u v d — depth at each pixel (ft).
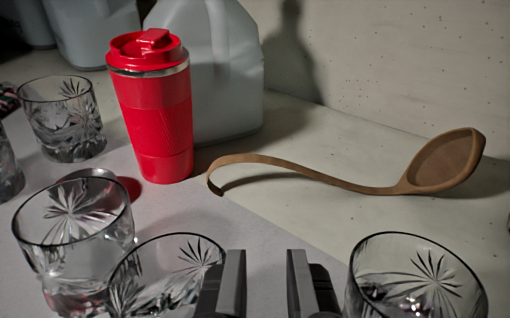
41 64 2.679
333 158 1.797
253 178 1.670
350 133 1.982
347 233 1.406
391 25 1.885
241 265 0.422
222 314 0.340
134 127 1.464
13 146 1.863
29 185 1.629
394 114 2.070
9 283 1.247
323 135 1.966
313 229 1.420
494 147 1.853
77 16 2.423
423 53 1.852
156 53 1.310
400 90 1.993
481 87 1.774
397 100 2.026
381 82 2.035
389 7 1.857
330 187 1.621
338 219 1.464
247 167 1.736
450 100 1.872
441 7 1.733
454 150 1.532
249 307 1.156
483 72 1.745
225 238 1.377
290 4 2.170
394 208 1.518
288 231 1.411
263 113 2.161
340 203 1.538
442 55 1.808
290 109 2.201
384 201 1.551
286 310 1.149
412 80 1.935
